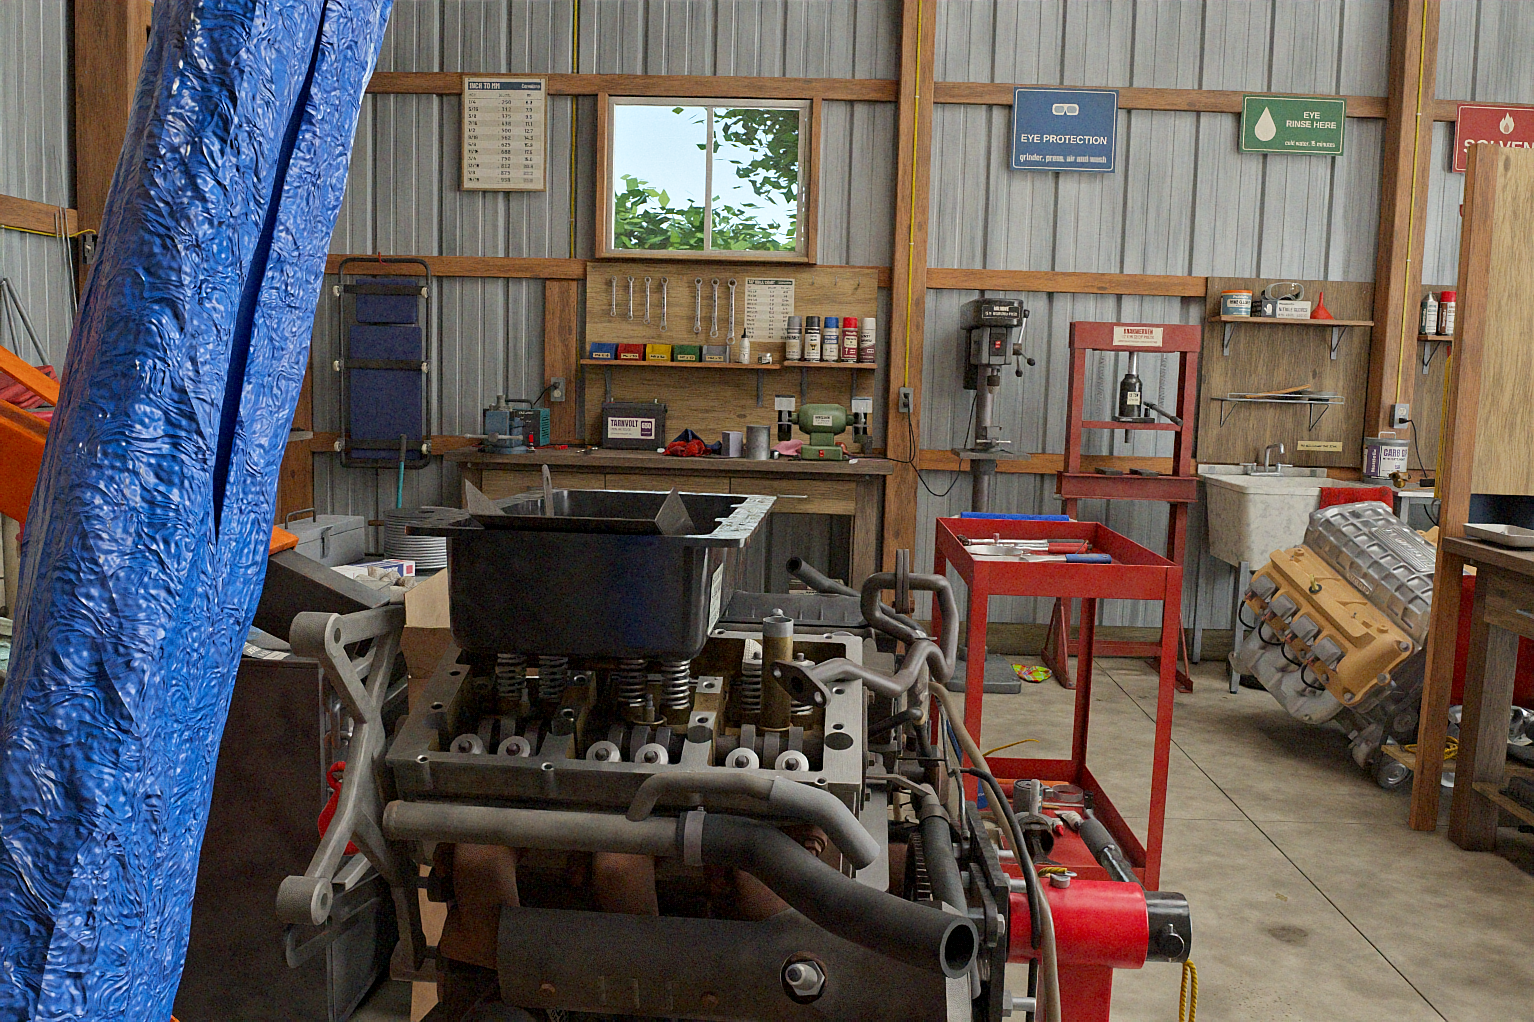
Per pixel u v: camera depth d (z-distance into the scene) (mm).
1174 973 2476
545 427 5182
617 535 859
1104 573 2494
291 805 1962
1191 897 2849
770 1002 828
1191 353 4787
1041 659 5244
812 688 919
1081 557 2932
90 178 3727
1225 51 5017
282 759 1953
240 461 380
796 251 5154
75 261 3805
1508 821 3377
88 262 3708
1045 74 5055
